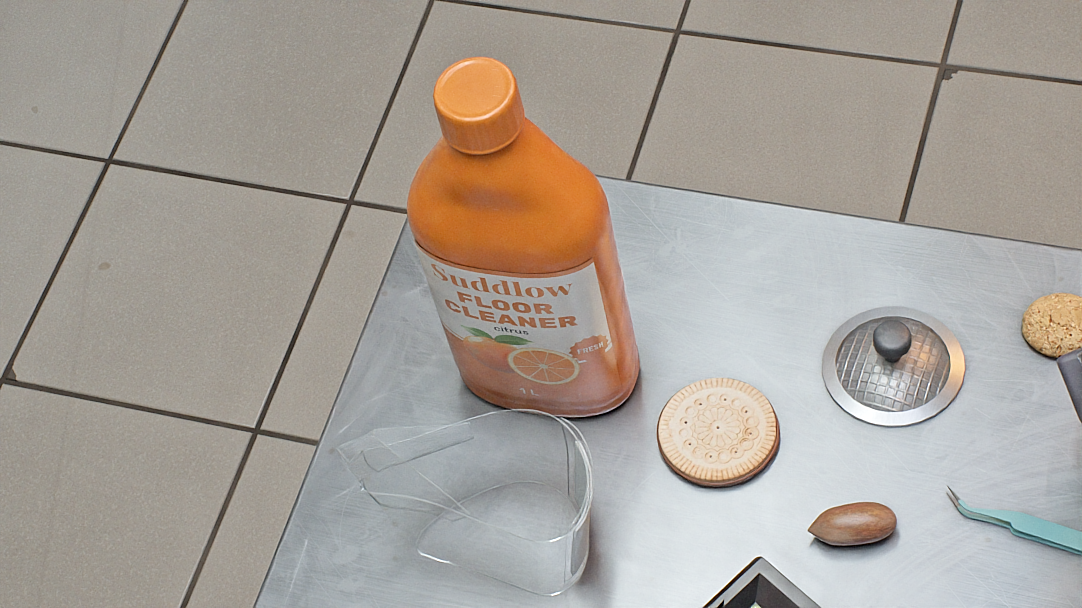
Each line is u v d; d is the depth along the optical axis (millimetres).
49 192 2477
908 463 1118
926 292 1173
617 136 2396
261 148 2465
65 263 2418
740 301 1188
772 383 1156
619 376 1135
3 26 2627
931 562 1087
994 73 2365
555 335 1087
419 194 1036
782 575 1062
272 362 2303
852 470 1121
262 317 2337
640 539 1118
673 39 2461
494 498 1144
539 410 1158
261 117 2490
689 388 1152
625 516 1127
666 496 1129
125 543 2209
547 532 1128
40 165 2500
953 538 1092
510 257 1033
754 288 1191
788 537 1106
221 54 2551
